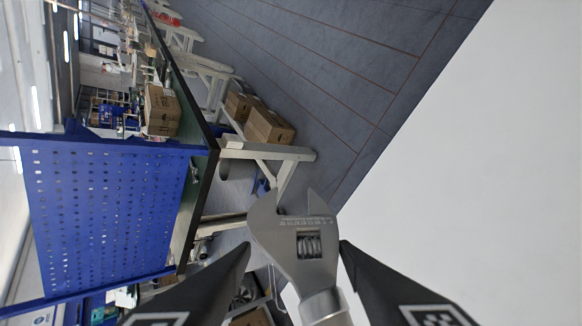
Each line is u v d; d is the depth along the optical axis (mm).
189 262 3041
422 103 378
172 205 1012
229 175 1985
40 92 6660
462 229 331
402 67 1119
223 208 2807
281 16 1937
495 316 302
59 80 9055
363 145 1279
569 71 259
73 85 12455
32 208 725
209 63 2461
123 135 8086
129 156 784
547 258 268
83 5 14826
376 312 78
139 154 797
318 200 153
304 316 106
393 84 1152
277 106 1951
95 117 12276
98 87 15723
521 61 289
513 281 289
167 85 1480
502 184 299
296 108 1750
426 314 67
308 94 1647
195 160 1057
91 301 5326
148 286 6083
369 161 1247
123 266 1081
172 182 939
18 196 5266
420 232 375
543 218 271
